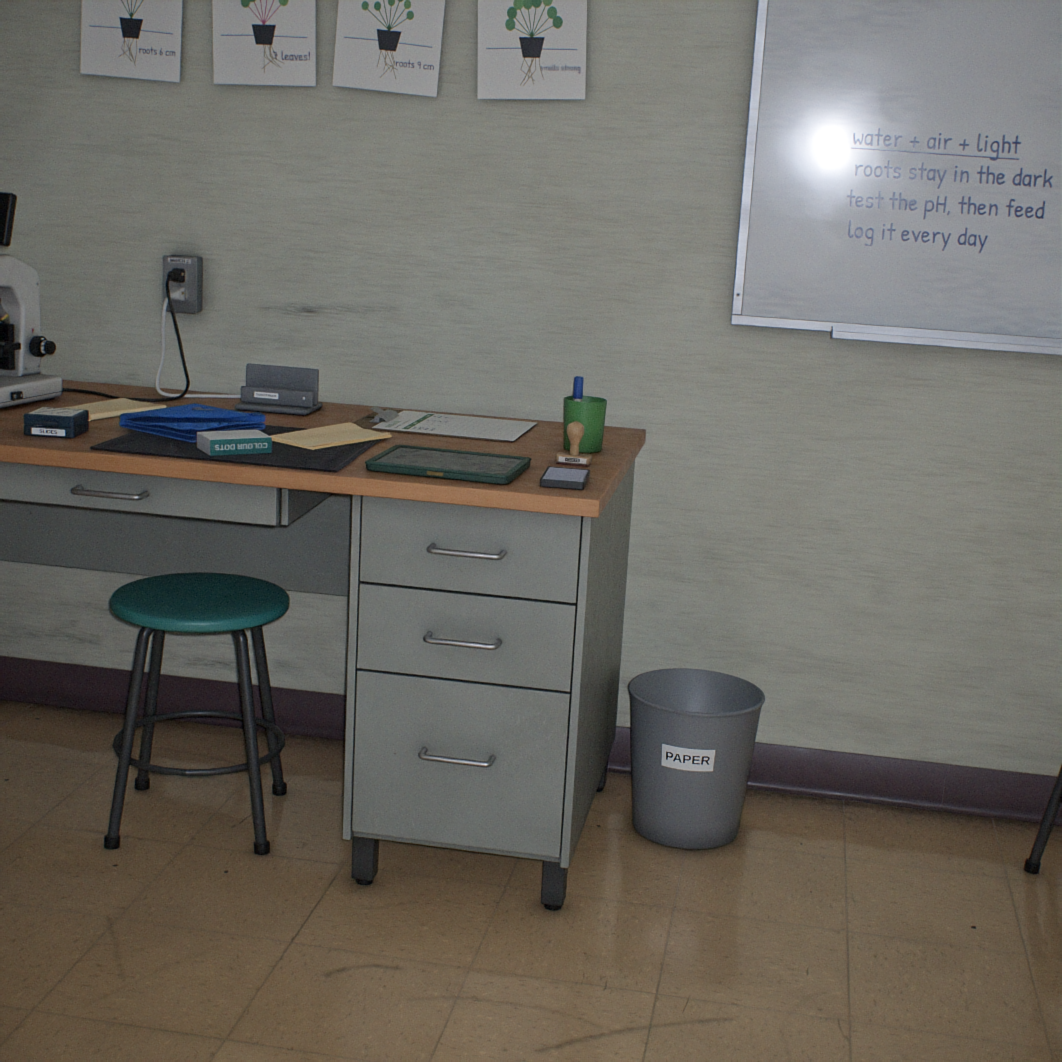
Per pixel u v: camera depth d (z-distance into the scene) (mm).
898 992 2624
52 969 2546
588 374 3298
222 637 3575
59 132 3379
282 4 3224
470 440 3028
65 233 3427
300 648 3548
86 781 3269
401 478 2663
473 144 3234
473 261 3287
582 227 3233
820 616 3327
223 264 3381
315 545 3375
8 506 3479
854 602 3308
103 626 3620
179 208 3371
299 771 3381
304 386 3232
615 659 3231
